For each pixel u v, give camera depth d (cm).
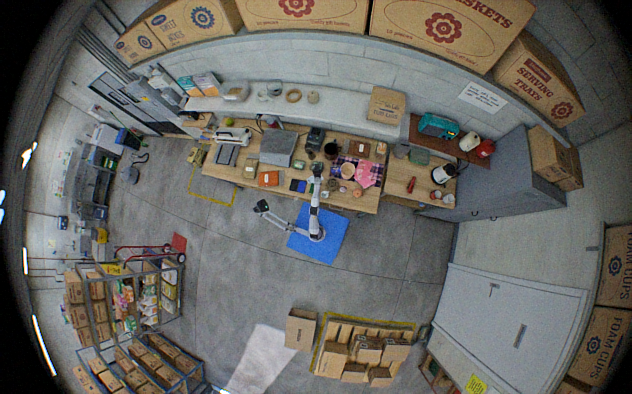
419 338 210.3
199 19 35.1
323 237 156.1
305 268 238.9
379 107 94.4
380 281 233.8
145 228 251.4
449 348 157.1
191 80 96.9
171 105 148.9
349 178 163.9
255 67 102.5
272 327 224.4
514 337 80.5
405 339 205.2
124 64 70.0
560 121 33.7
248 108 113.0
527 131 75.4
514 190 85.7
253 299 231.9
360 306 228.5
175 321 221.7
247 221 250.7
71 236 147.8
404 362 208.7
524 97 37.5
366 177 157.3
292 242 160.3
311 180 165.3
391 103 94.5
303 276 237.2
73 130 125.9
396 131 107.5
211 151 173.4
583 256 43.4
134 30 28.2
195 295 231.8
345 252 241.5
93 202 229.3
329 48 81.6
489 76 40.4
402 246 240.8
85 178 190.7
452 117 107.5
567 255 59.1
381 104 94.4
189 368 177.2
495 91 41.3
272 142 161.2
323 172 166.3
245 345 218.2
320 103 111.8
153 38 37.5
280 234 247.0
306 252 158.7
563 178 57.4
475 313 144.8
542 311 65.2
